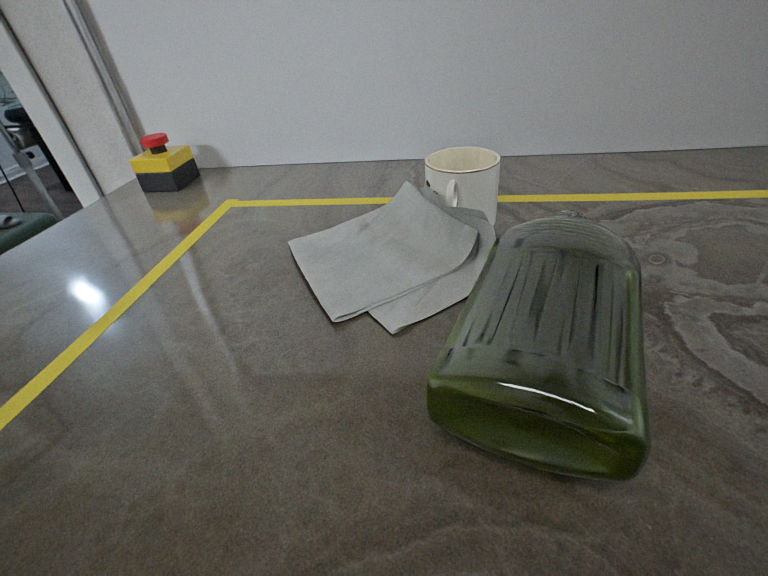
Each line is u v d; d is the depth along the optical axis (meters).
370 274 0.398
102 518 0.231
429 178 0.429
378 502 0.224
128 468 0.255
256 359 0.323
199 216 0.561
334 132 0.658
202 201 0.605
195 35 0.604
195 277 0.432
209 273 0.436
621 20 0.515
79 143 0.837
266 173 0.677
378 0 0.542
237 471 0.246
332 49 0.586
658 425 0.246
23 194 3.434
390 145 0.656
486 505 0.217
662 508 0.208
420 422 0.263
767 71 0.524
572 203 0.489
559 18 0.523
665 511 0.207
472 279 0.379
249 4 0.569
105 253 0.498
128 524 0.227
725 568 0.187
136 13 0.600
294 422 0.272
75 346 0.357
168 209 0.593
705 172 0.524
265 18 0.576
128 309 0.396
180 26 0.600
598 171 0.558
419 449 0.248
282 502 0.228
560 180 0.546
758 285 0.339
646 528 0.202
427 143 0.645
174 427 0.277
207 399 0.294
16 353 0.357
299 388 0.295
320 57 0.595
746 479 0.217
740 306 0.321
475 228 0.388
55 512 0.237
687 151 0.586
